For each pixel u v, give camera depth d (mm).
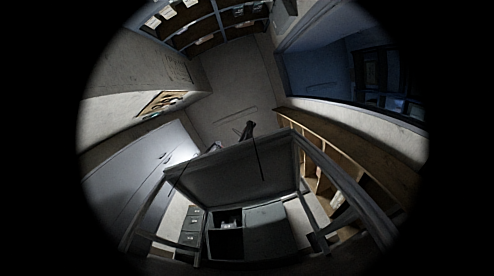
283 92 1709
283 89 1647
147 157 719
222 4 392
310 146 459
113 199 255
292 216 1251
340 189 240
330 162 319
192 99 1698
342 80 2072
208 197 937
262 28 971
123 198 339
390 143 267
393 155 251
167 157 1004
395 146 234
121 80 227
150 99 581
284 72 1446
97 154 295
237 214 1536
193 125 2407
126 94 285
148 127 1075
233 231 987
